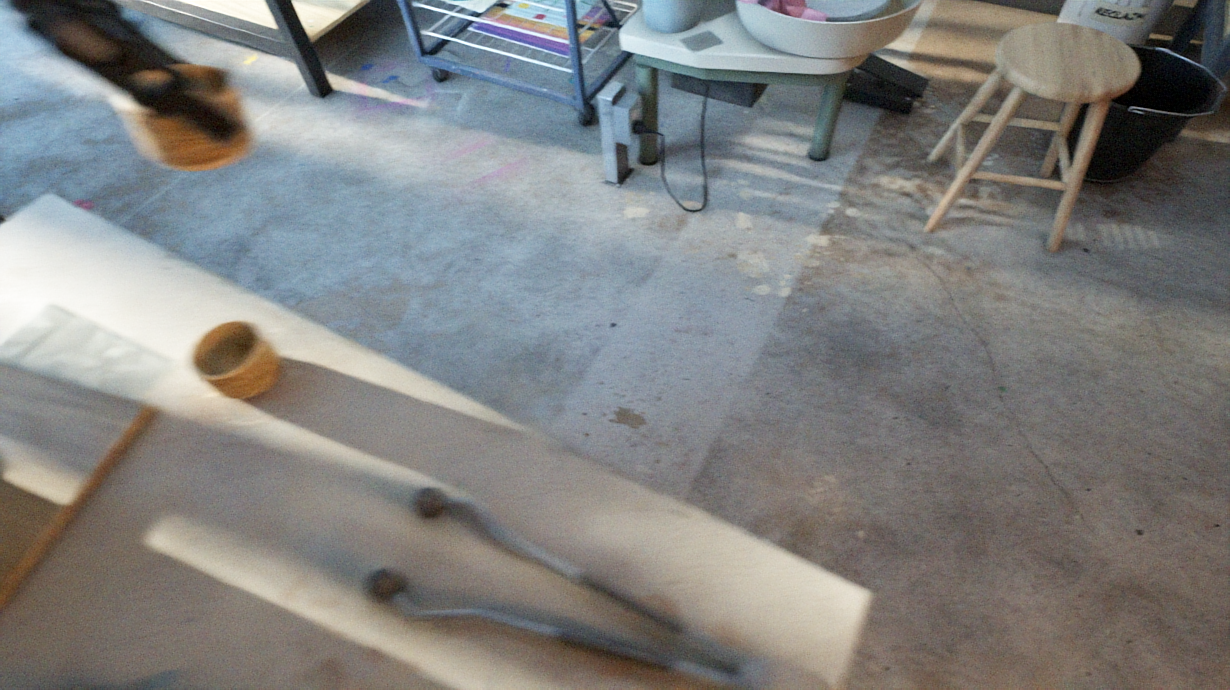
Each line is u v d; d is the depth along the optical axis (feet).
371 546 1.621
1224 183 6.023
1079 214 5.908
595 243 6.064
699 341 5.347
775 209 6.181
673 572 1.540
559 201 6.427
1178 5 7.179
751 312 5.487
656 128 6.352
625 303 5.626
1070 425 4.718
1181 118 5.301
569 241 6.100
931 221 5.811
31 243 2.350
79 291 2.195
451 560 1.588
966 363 5.072
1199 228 5.726
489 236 6.202
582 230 6.173
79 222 2.401
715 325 5.431
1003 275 5.554
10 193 7.024
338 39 8.476
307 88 7.689
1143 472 4.483
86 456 1.780
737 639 1.447
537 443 1.759
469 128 7.202
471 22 7.858
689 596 1.506
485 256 6.052
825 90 5.955
